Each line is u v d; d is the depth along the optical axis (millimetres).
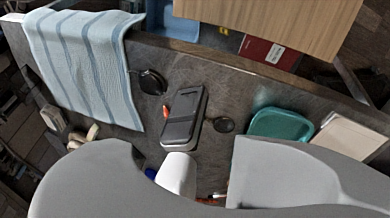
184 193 416
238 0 307
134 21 325
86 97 438
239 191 89
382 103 1109
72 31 304
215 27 953
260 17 317
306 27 303
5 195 1818
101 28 302
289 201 57
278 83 294
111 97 411
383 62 938
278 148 66
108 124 503
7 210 1695
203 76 321
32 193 2256
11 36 357
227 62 303
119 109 434
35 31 320
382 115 299
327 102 292
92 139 494
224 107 358
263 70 308
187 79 333
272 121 348
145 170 632
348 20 266
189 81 335
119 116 454
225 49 1026
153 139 493
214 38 996
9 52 1770
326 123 318
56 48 346
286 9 294
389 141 308
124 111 435
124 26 306
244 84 313
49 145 2366
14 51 396
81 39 312
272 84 299
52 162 2204
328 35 299
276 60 915
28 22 309
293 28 313
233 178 102
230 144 432
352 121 297
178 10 344
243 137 91
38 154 2210
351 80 474
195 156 502
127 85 370
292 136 363
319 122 327
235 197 94
